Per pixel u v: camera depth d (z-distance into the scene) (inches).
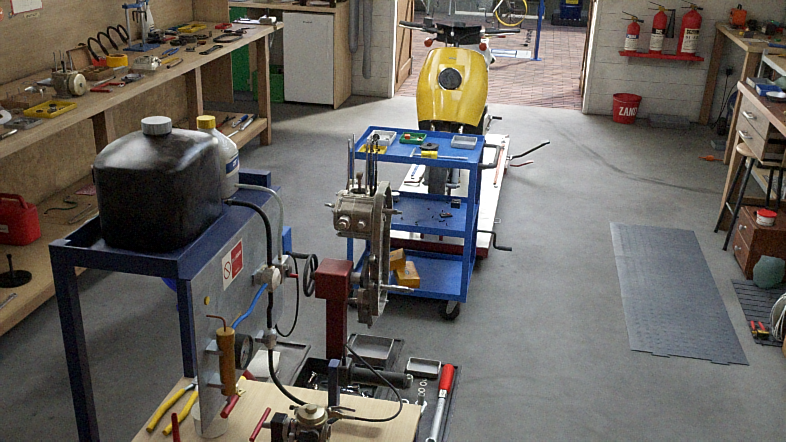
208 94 235.50
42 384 119.04
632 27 261.67
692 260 167.99
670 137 256.79
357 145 135.91
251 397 66.16
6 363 123.90
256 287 57.35
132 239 48.61
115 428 109.99
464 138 141.12
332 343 83.35
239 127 220.60
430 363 86.57
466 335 136.50
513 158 219.99
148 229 48.11
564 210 193.12
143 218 47.86
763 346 136.41
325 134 246.79
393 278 144.31
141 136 49.63
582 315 144.47
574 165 226.25
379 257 83.23
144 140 49.10
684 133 261.85
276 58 296.75
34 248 143.42
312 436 51.33
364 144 135.07
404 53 311.91
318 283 80.55
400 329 137.64
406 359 87.05
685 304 149.38
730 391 123.41
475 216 139.56
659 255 169.76
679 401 120.47
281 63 297.13
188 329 66.48
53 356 126.17
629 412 117.45
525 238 176.38
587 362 129.80
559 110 284.91
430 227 132.76
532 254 168.56
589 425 114.21
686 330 140.26
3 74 148.58
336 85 273.09
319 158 224.38
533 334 137.57
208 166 51.24
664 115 276.55
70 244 47.33
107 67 159.19
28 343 129.47
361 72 292.31
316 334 135.14
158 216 47.75
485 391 121.21
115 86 150.18
